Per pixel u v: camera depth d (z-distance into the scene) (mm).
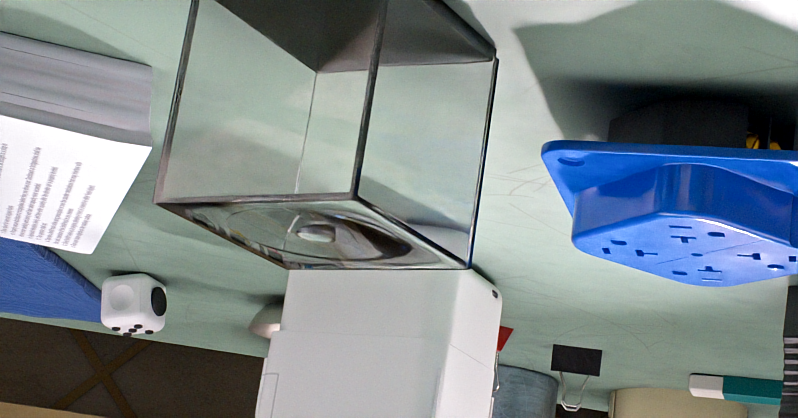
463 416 800
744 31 487
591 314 894
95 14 554
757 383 997
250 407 3115
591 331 937
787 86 525
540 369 1079
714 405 1076
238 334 1118
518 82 557
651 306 854
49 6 553
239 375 3131
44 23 570
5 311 1126
